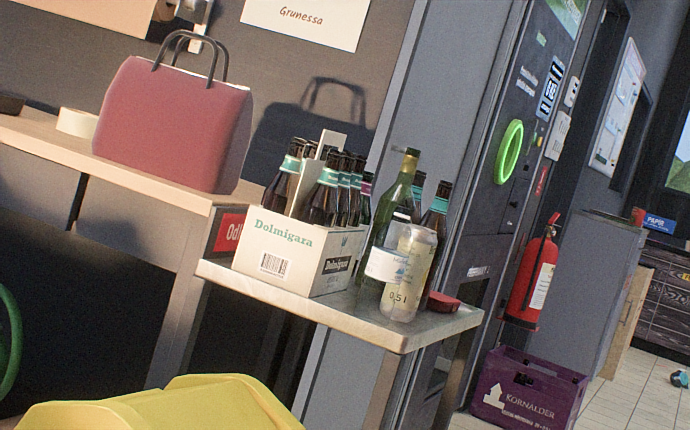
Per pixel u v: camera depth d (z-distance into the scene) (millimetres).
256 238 1673
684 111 8169
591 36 4289
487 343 4261
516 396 4099
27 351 2485
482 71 2957
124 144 1823
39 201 1841
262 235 1669
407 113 2437
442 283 3171
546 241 4178
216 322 2294
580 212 5383
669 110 8088
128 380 2376
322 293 1712
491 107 3052
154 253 1768
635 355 7317
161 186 1733
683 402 5991
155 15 2233
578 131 5218
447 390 2056
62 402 1297
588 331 5352
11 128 1873
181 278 1735
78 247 2439
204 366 2302
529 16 3147
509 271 4214
